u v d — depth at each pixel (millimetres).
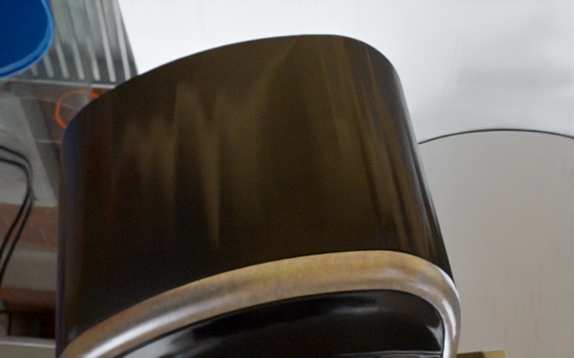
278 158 224
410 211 219
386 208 216
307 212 212
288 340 212
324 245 206
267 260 204
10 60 1077
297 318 208
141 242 216
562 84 543
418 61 529
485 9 487
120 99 251
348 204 214
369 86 245
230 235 210
